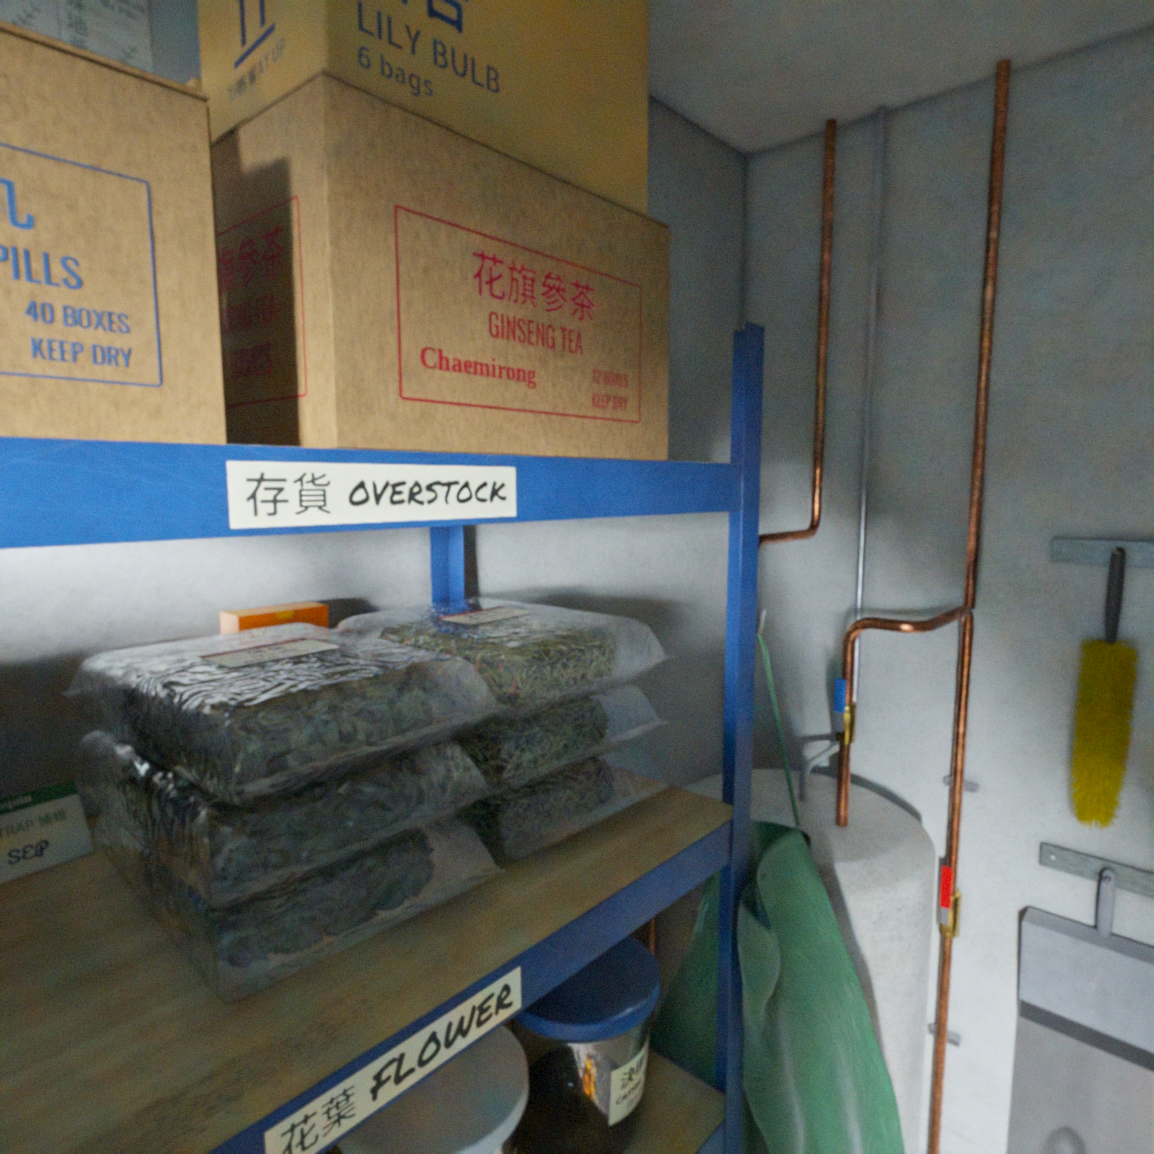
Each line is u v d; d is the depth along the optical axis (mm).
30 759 781
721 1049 888
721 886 867
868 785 1651
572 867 707
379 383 529
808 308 1644
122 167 398
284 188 521
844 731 1331
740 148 1670
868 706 1635
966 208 1421
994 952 1508
